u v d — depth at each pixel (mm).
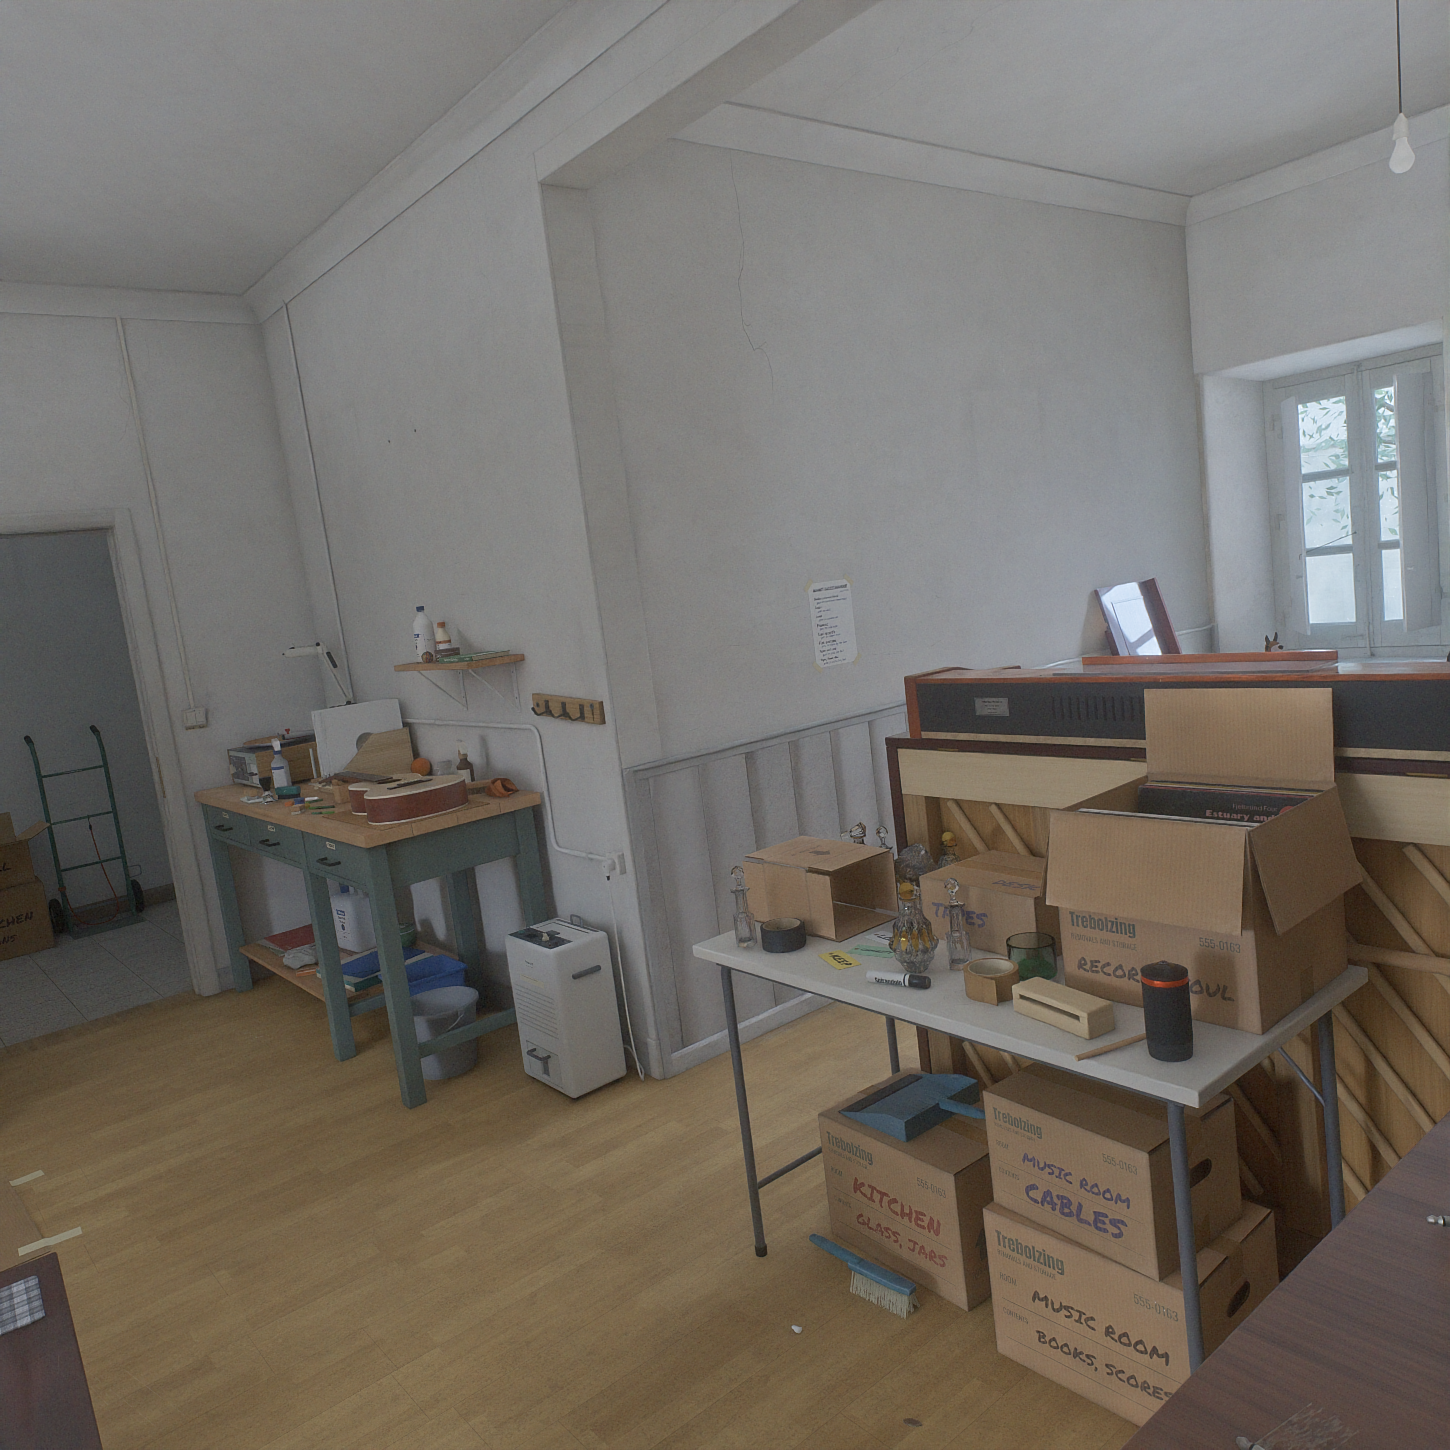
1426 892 1982
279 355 4993
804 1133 3138
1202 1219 1970
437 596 4226
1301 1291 665
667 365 3553
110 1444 2280
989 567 4581
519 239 3382
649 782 3527
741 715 3775
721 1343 2333
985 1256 2360
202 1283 2793
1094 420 5017
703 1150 3115
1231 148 4686
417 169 3700
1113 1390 2018
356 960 4425
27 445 4552
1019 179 4585
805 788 3947
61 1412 1639
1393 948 2040
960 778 2663
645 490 3510
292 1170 3306
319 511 4927
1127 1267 1951
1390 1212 727
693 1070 3624
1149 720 2185
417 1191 3093
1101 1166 1955
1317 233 5011
